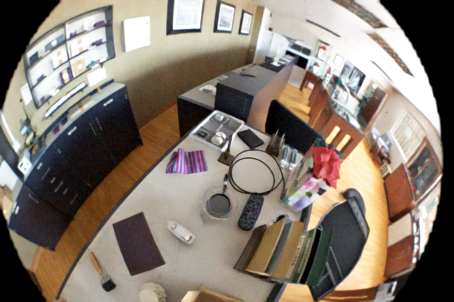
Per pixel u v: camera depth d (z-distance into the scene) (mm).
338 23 1124
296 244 256
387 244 942
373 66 1953
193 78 2491
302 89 3901
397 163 1657
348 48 2309
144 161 1653
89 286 206
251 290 337
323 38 2693
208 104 1012
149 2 770
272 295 305
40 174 478
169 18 1170
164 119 2178
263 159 695
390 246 809
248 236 465
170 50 1621
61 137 657
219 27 2057
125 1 538
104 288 218
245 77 911
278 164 679
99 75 950
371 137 2724
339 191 1697
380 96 2591
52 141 573
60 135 633
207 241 441
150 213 471
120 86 1087
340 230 637
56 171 674
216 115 822
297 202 495
